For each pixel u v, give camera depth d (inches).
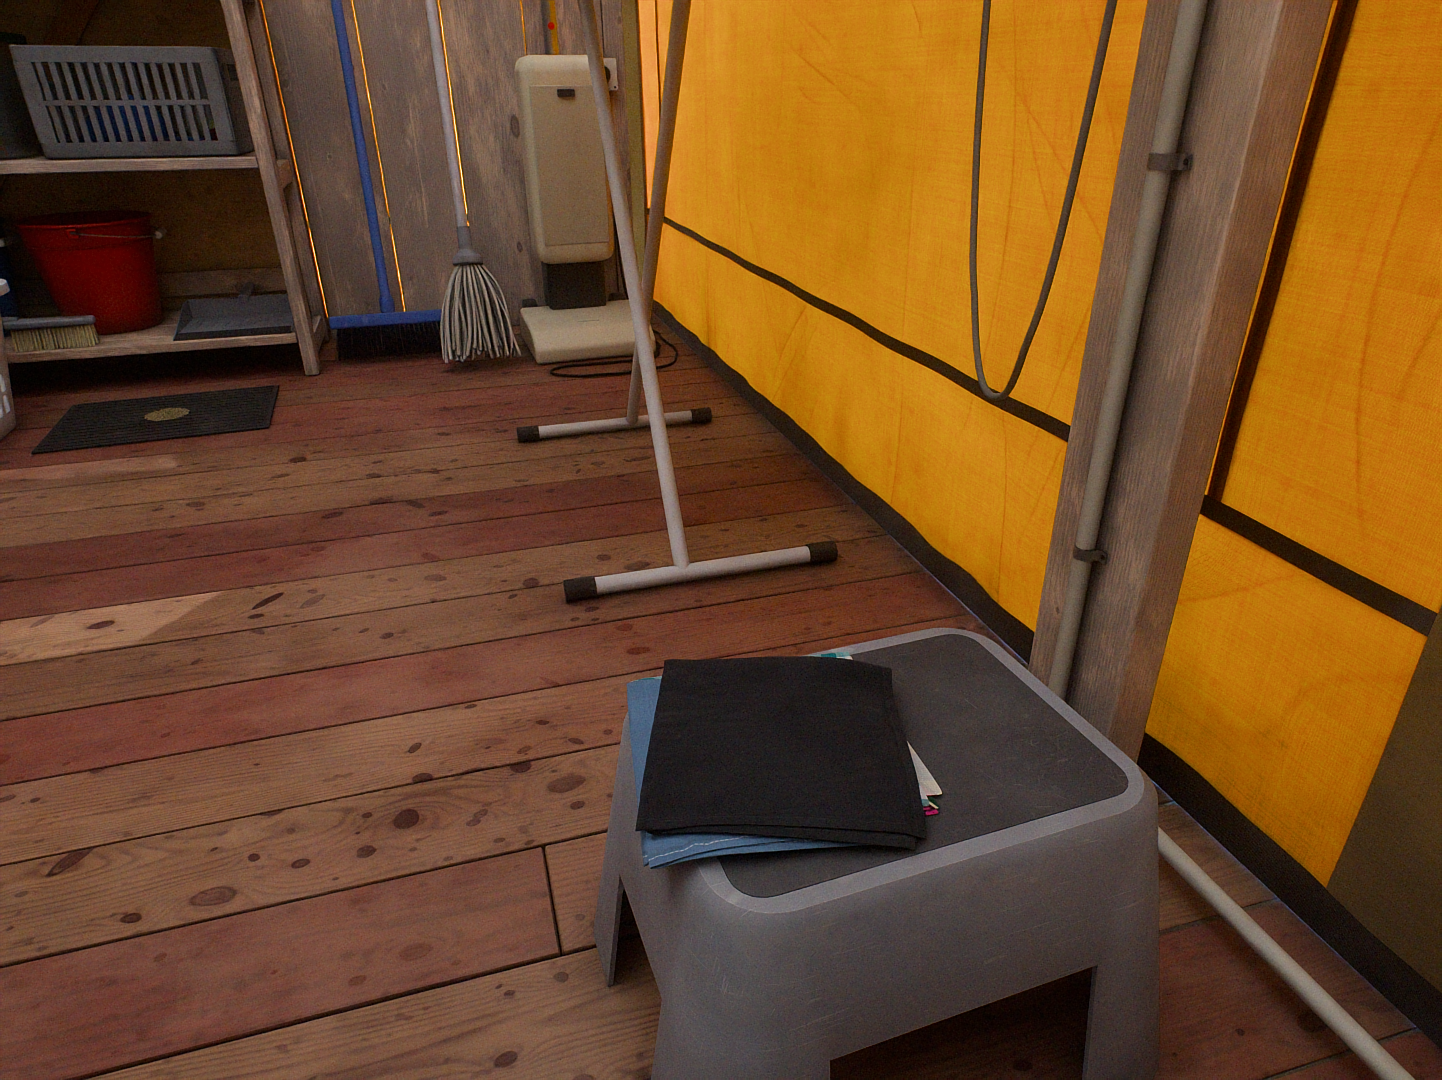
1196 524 27.75
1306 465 26.49
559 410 74.65
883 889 19.19
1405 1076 22.90
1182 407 25.70
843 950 19.04
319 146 88.41
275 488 60.84
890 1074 24.55
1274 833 29.50
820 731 22.64
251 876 30.93
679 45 43.79
